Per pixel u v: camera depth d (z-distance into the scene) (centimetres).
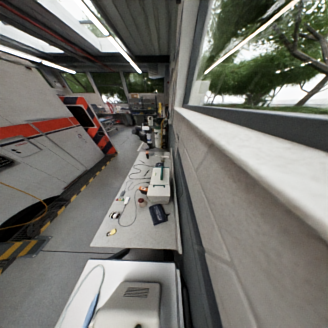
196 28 63.6
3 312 65.9
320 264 5.3
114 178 182.8
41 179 126.9
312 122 11.4
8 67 97.7
